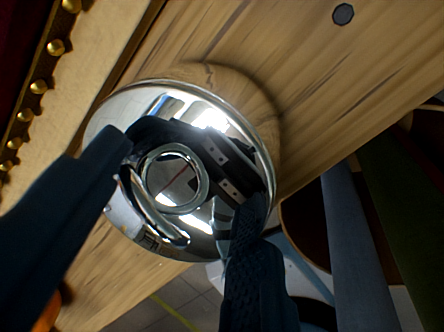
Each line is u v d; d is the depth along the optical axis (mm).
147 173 112
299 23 134
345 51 134
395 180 363
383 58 132
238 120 98
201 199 112
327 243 663
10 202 226
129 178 88
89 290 291
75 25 143
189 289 1532
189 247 129
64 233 60
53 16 129
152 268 248
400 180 357
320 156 161
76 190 67
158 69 162
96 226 241
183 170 107
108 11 136
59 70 158
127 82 171
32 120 180
